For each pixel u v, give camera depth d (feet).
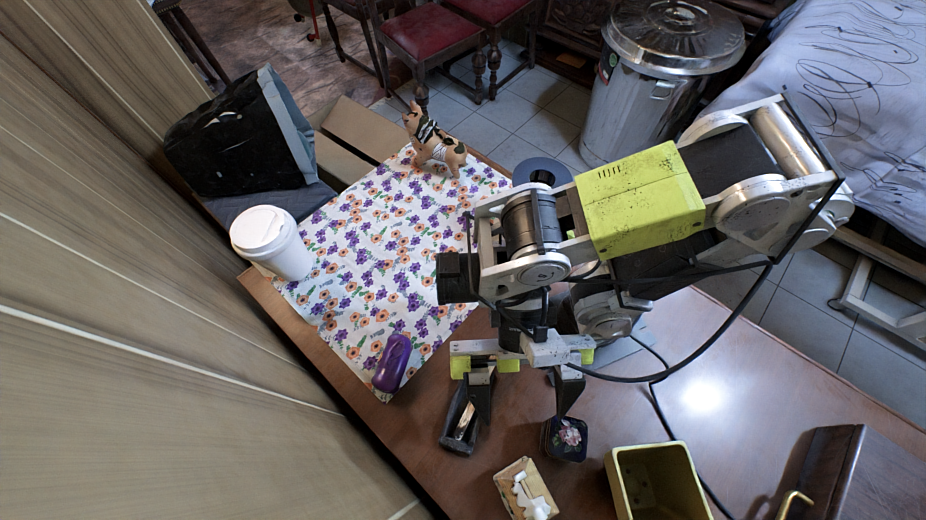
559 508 1.450
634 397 1.660
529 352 1.042
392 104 7.293
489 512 1.446
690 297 1.910
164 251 1.392
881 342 4.728
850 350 4.680
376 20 5.926
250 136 3.430
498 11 6.085
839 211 0.847
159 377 0.632
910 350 4.671
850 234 4.989
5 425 0.342
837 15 4.068
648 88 4.675
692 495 1.270
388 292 1.940
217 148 3.442
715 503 1.453
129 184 1.959
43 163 1.057
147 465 0.446
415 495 1.532
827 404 1.636
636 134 5.316
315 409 1.328
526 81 7.628
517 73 7.476
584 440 1.370
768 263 0.946
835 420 1.602
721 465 1.520
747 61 6.447
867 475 1.310
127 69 3.344
